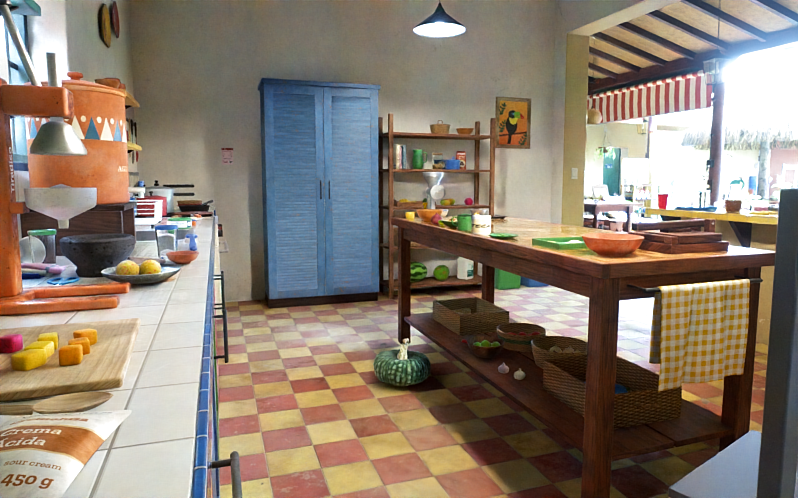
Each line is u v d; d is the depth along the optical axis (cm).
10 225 99.7
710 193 854.7
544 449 228.2
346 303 499.0
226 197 493.8
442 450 227.5
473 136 530.0
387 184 544.4
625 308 479.6
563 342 289.6
